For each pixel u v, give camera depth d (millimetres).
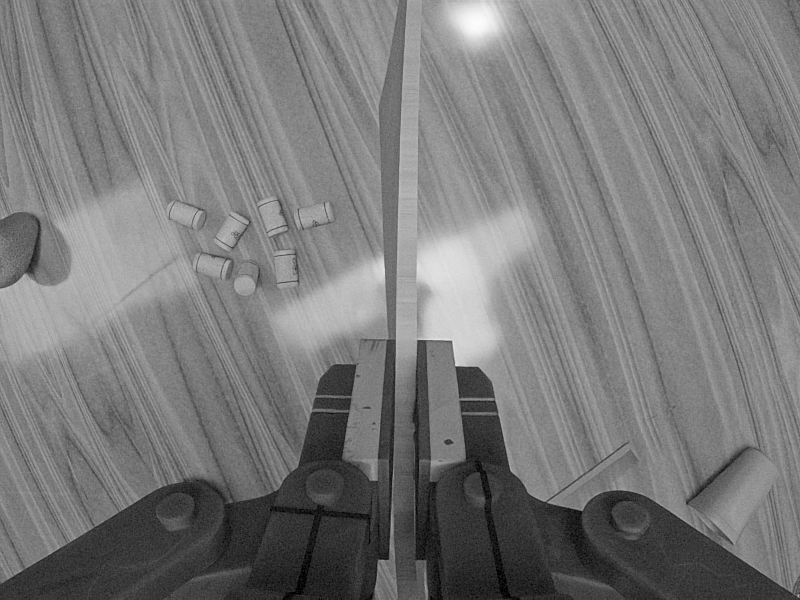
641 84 578
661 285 591
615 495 70
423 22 580
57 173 596
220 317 602
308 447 87
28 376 611
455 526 67
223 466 611
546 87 581
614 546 63
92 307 604
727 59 574
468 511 69
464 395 100
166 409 609
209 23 584
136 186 595
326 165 590
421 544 87
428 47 581
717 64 575
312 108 587
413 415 100
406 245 115
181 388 607
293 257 580
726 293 589
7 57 589
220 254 598
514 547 63
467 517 68
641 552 61
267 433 608
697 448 600
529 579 59
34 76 590
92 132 593
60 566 58
